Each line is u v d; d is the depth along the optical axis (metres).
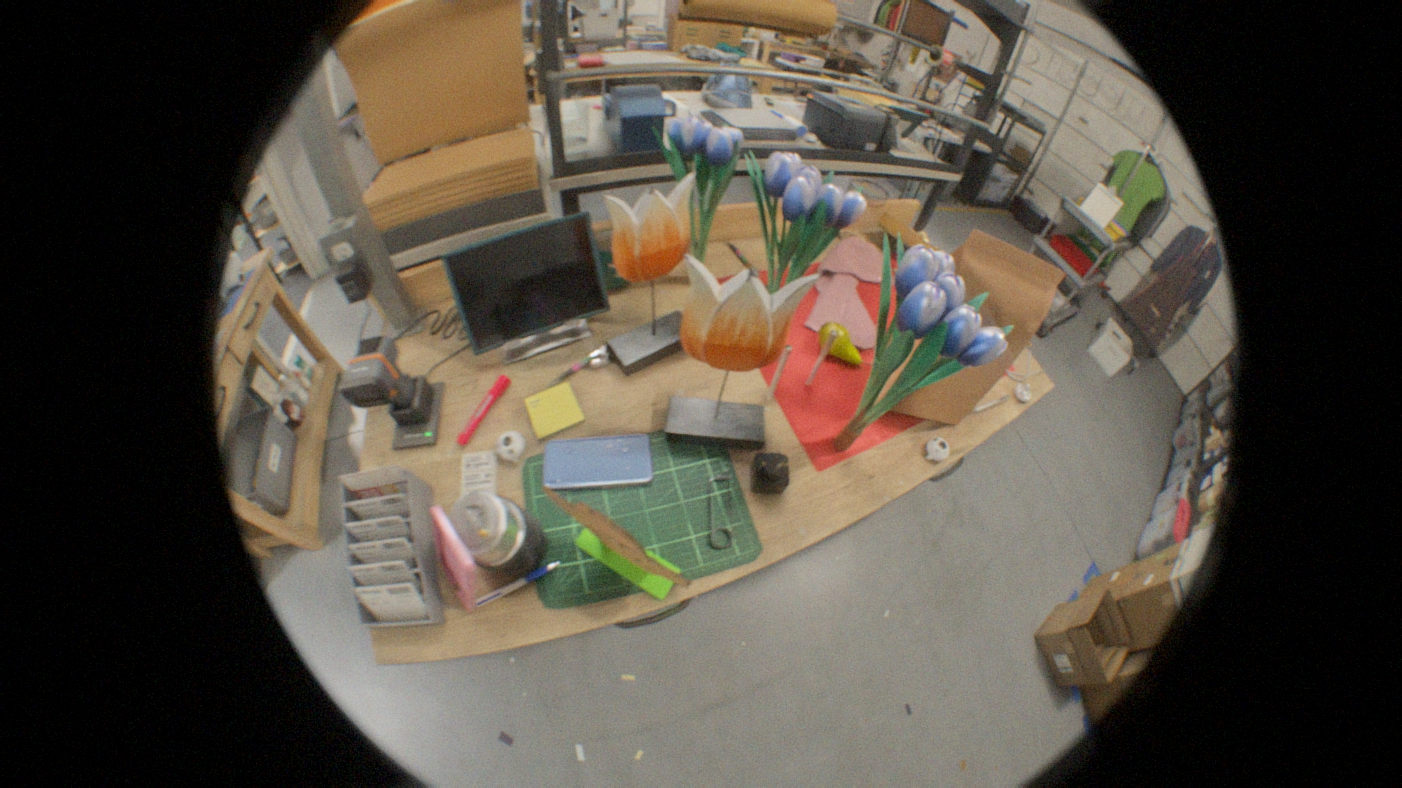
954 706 0.871
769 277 0.566
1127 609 0.769
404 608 0.310
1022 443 1.620
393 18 0.295
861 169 1.130
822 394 0.635
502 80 0.544
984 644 1.016
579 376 0.593
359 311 1.551
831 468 0.555
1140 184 1.631
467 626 0.342
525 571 0.397
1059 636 0.896
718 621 1.048
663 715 0.838
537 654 0.886
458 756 0.585
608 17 2.259
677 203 0.441
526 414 0.538
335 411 1.191
